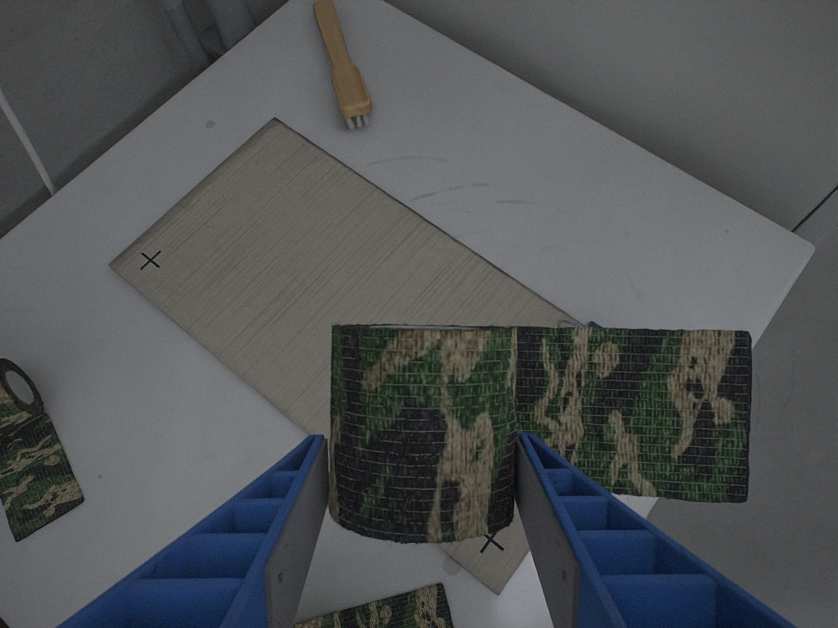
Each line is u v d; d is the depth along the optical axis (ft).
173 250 1.678
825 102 1.498
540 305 1.593
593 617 0.316
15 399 1.405
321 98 1.894
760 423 4.252
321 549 1.377
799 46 1.439
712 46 1.579
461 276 1.629
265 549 0.356
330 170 1.776
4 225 2.092
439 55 1.952
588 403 0.608
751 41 1.504
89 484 1.446
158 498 1.430
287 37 1.999
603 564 0.373
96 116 2.130
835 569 3.878
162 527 1.404
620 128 1.999
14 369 1.489
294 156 1.797
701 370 0.593
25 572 1.373
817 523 3.987
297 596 0.416
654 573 0.374
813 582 3.851
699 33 1.576
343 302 1.604
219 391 1.529
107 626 0.310
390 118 1.857
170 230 1.704
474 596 1.332
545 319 1.576
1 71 1.793
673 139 1.890
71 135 2.095
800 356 4.437
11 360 1.575
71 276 1.668
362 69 1.937
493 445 0.492
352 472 0.494
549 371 0.613
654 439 0.599
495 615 1.317
